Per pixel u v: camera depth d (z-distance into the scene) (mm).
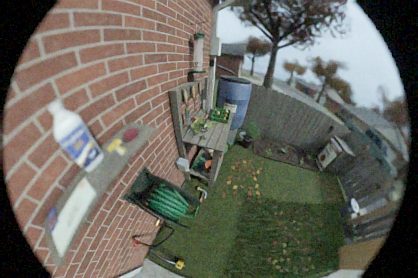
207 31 753
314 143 1821
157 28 295
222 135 964
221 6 533
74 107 144
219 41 892
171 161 967
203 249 782
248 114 2159
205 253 743
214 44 935
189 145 1341
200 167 1379
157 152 718
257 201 1247
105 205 299
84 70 129
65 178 126
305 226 778
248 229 956
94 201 144
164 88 590
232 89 1323
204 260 672
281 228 877
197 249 779
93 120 231
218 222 1055
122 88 315
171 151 924
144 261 543
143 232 611
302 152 2008
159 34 332
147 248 653
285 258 525
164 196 460
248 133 1716
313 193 1163
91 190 157
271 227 923
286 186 1377
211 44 944
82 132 157
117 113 336
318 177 1400
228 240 868
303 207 1027
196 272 544
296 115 1687
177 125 816
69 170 146
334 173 1344
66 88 96
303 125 1722
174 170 1076
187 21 435
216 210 1180
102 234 232
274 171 1628
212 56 1084
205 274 527
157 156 728
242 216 1102
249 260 630
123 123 384
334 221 592
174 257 669
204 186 1442
